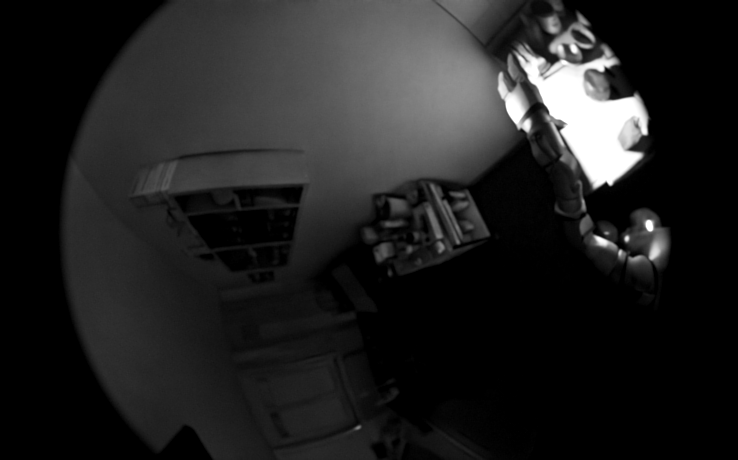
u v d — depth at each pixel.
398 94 0.530
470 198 1.233
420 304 2.079
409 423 0.589
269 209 0.702
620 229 0.300
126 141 0.200
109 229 0.303
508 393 0.593
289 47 0.290
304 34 0.267
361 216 1.399
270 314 2.446
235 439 0.753
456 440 0.401
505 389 0.635
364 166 0.875
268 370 2.064
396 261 1.396
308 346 2.506
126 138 0.193
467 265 1.509
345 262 1.773
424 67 0.431
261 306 2.485
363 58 0.380
